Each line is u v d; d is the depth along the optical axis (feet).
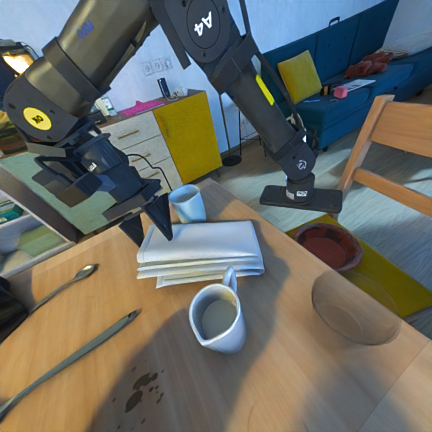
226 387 0.825
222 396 0.809
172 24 0.703
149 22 0.734
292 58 6.229
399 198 1.851
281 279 1.108
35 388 0.993
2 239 5.409
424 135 1.578
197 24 0.712
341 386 0.764
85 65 0.778
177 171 5.657
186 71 5.668
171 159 5.375
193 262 1.147
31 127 0.902
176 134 5.101
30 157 3.892
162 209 1.263
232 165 7.171
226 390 0.819
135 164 4.940
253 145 8.097
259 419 0.745
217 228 1.324
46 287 1.443
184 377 0.879
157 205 1.216
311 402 0.749
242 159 7.412
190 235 1.280
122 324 1.098
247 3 5.691
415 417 0.694
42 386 0.991
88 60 0.770
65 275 1.490
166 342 0.997
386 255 3.585
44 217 5.004
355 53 7.818
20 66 4.072
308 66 6.315
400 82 6.671
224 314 0.856
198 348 0.947
